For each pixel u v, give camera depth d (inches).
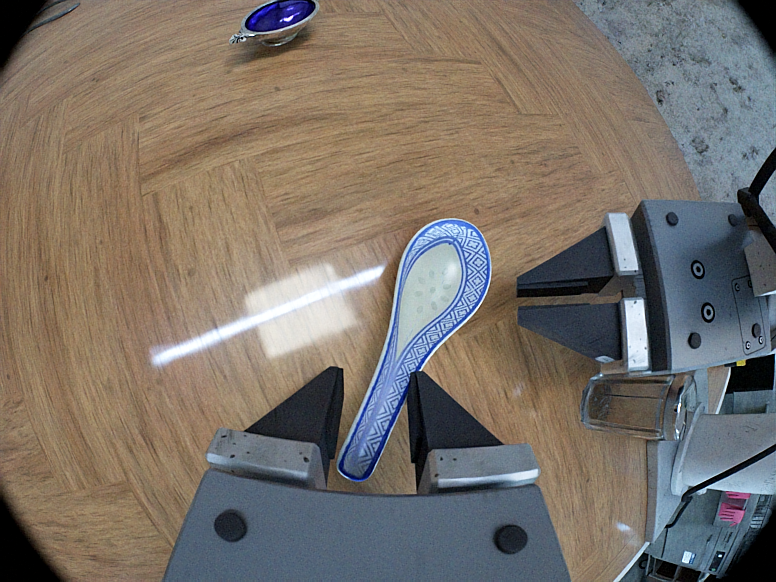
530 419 6.51
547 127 8.84
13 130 3.15
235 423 4.72
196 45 5.68
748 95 7.42
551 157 8.50
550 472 6.45
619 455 7.41
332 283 5.75
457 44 8.46
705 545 20.73
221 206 5.35
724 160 12.22
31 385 3.07
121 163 4.71
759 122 7.57
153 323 4.56
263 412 4.92
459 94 7.80
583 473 6.80
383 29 7.61
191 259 5.00
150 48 5.20
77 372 3.72
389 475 5.34
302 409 3.37
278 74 6.23
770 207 9.21
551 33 11.66
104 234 4.41
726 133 11.04
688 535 27.99
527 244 7.38
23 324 3.23
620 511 7.16
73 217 4.14
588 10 16.20
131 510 3.45
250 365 5.02
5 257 3.10
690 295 3.11
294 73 6.36
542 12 12.42
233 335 5.03
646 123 13.43
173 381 4.49
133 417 4.04
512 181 7.66
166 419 4.29
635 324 3.61
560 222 7.98
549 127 8.88
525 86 9.05
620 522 7.11
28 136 3.51
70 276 3.98
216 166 5.43
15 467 2.07
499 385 6.41
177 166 5.16
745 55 5.66
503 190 7.48
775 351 2.24
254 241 5.44
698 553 22.73
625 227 4.06
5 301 3.00
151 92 5.12
